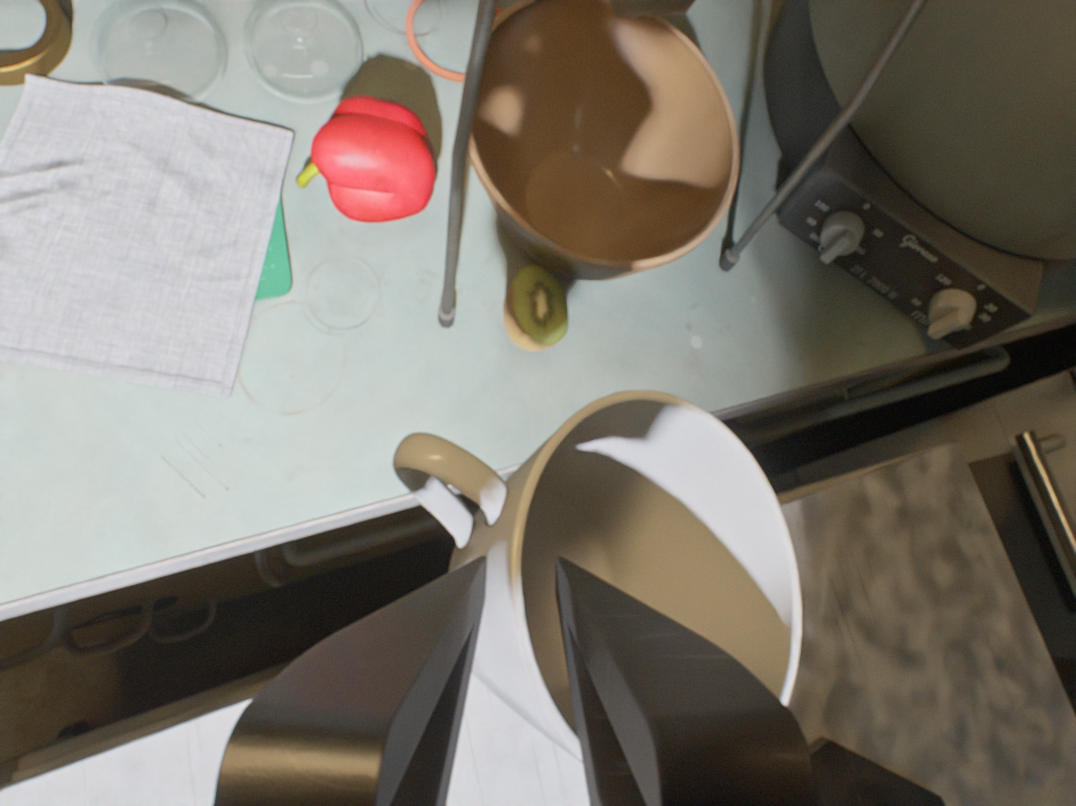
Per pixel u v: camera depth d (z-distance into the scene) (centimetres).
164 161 41.7
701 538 17.9
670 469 17.7
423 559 121.8
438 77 48.8
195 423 37.6
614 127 47.0
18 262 37.9
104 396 37.0
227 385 38.5
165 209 40.7
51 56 41.8
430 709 8.6
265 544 38.7
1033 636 41.0
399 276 43.1
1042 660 40.7
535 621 21.5
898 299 49.5
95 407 36.8
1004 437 77.7
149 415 37.2
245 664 110.5
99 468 35.9
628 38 43.1
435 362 41.8
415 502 41.0
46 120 41.1
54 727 102.5
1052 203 39.9
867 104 43.6
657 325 46.1
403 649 8.5
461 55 49.8
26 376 36.5
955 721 38.2
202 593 82.8
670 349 45.7
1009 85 36.0
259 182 42.6
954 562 41.5
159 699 106.5
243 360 39.3
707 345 46.4
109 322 37.9
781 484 128.5
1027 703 39.6
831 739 36.4
